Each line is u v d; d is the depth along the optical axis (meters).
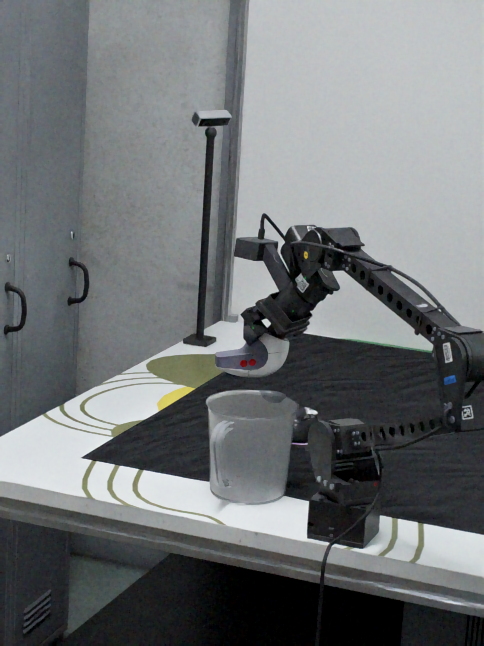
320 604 2.588
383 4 3.755
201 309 3.803
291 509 2.789
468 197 3.773
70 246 3.640
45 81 3.416
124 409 3.288
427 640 3.239
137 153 4.201
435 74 3.743
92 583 4.310
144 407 3.309
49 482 2.849
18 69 3.296
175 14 4.088
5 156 3.294
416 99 3.772
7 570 3.561
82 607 4.159
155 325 4.284
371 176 3.849
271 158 3.933
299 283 2.702
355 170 3.860
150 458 3.002
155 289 4.263
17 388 3.487
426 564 2.584
